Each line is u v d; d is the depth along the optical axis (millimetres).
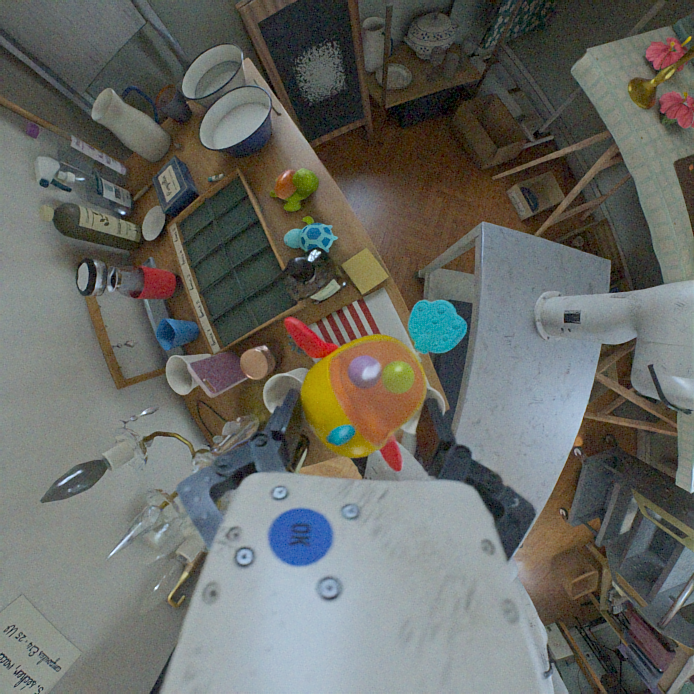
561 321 343
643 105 267
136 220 496
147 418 424
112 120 296
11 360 198
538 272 404
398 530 56
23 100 246
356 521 60
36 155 275
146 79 462
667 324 149
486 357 449
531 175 946
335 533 55
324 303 470
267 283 457
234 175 426
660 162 292
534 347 430
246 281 471
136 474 332
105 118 283
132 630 175
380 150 1049
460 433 479
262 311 476
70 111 366
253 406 486
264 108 367
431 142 1002
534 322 420
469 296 921
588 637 1207
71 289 327
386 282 450
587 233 871
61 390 260
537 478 472
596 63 273
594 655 1144
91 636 138
